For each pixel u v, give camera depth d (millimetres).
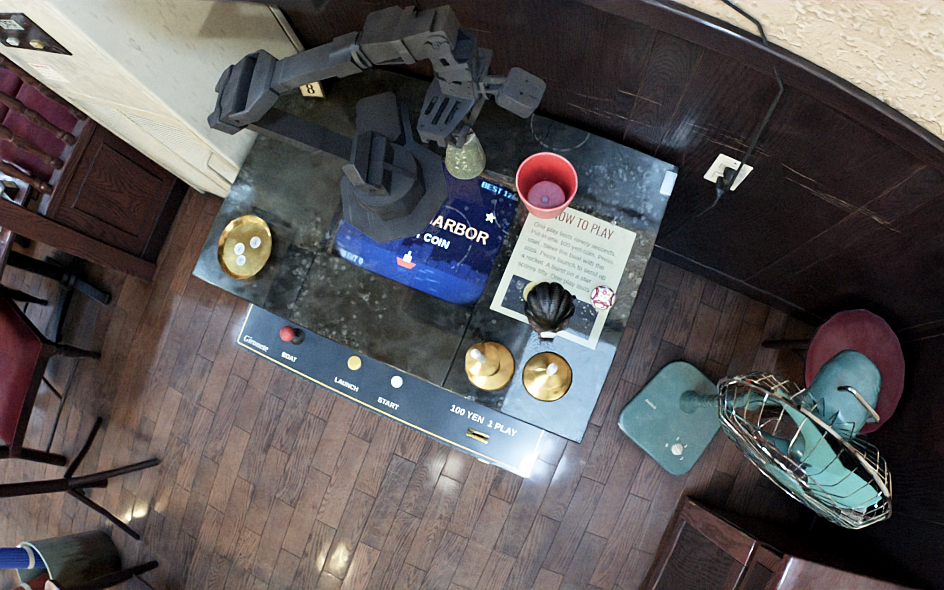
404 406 1089
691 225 1319
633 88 873
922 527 891
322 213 1074
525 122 1073
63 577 1270
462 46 593
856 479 624
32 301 1699
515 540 1551
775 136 808
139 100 826
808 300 1415
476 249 1078
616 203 1035
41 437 1711
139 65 707
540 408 987
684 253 1525
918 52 471
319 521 1597
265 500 1617
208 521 1618
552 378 828
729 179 964
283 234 1073
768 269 1344
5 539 1656
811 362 1167
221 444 1655
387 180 953
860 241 971
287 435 1645
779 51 610
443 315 1025
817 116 701
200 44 822
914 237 838
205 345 1710
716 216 1206
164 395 1695
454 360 1012
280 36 1036
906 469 1048
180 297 1744
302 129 805
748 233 1209
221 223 1090
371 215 1049
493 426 1071
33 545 1233
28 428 1723
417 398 1090
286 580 1572
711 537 1152
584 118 1045
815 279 1261
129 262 1613
